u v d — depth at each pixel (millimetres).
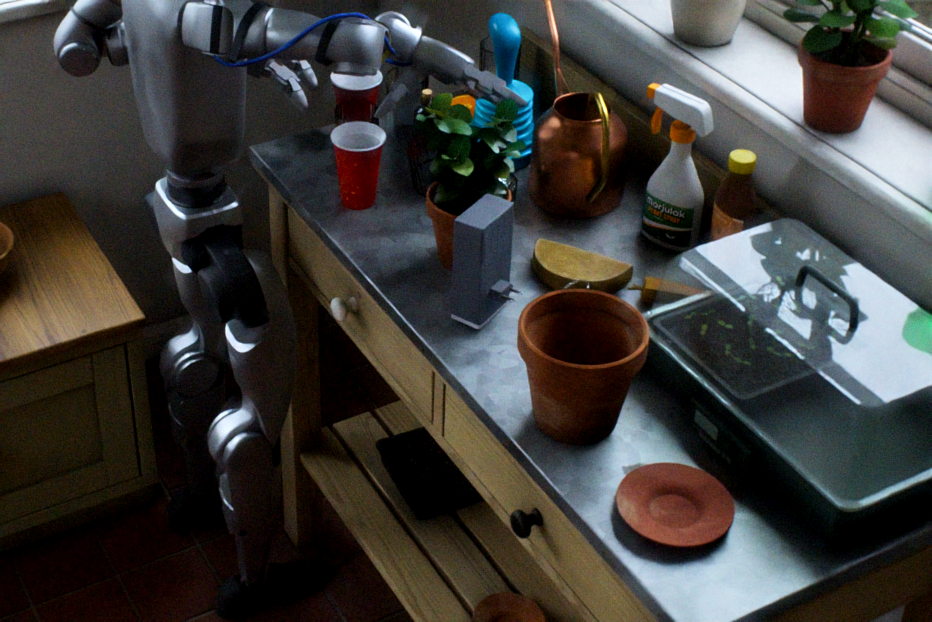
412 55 2106
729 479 1716
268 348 2302
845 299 1668
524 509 1848
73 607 2619
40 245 2723
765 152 2066
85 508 2766
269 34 1960
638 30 2217
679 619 1545
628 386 1737
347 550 2727
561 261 2027
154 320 3165
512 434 1782
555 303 1792
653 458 1746
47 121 2815
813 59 1911
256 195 3132
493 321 1964
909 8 1911
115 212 2986
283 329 2297
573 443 1761
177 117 2106
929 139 1948
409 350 2041
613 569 1633
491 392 1846
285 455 2645
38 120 2805
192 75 2074
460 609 2315
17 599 2634
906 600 1792
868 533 1627
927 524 1655
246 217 3148
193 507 2756
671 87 2018
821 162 1926
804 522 1659
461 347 1920
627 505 1659
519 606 2294
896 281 1900
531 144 2274
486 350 1914
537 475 1738
